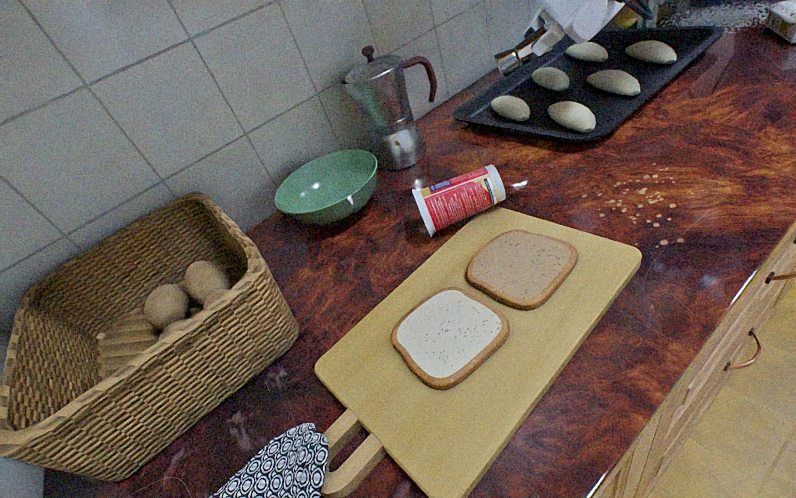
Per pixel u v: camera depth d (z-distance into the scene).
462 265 0.459
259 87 0.632
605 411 0.311
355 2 0.673
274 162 0.694
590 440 0.299
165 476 0.389
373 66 0.610
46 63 0.475
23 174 0.501
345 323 0.468
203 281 0.544
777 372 1.075
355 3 0.674
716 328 0.334
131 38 0.514
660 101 0.613
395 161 0.693
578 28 0.507
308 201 0.683
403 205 0.618
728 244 0.388
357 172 0.686
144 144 0.567
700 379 0.610
